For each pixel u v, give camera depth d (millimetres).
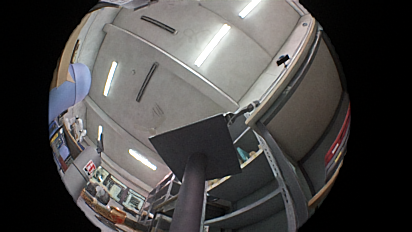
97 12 1123
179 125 3277
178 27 2266
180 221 279
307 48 376
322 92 451
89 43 1864
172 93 2937
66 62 285
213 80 2710
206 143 600
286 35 1955
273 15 1781
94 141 4258
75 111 2775
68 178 288
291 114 545
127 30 2303
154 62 2581
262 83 2215
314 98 481
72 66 541
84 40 1536
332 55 284
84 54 1951
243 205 919
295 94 499
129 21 2180
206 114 3065
